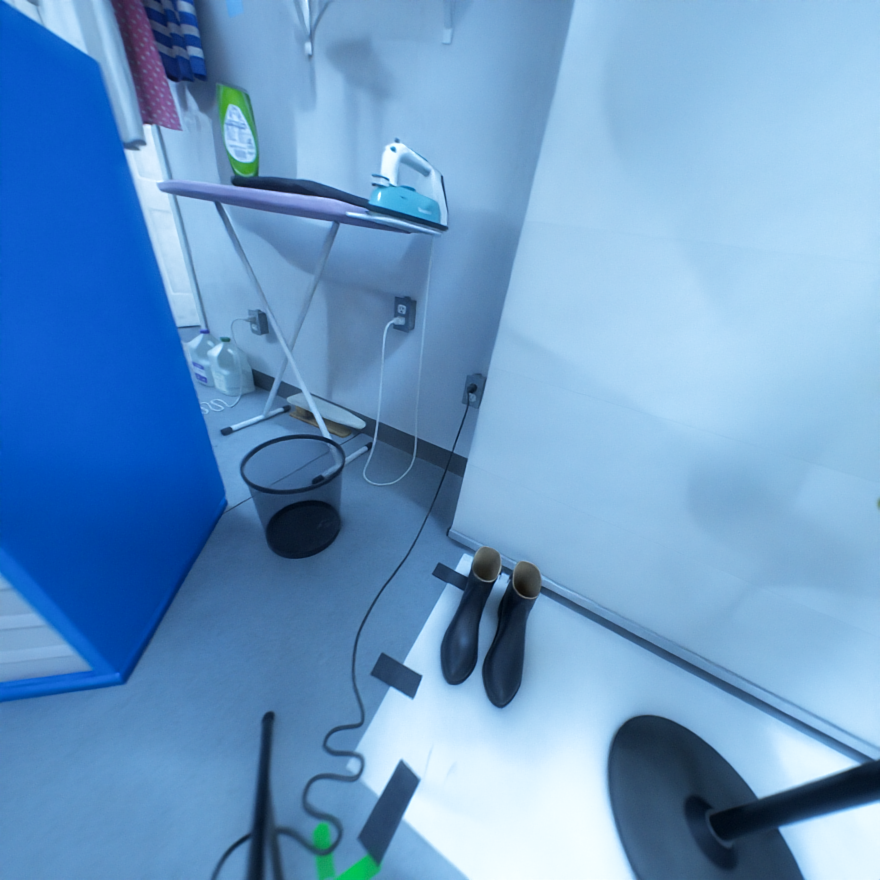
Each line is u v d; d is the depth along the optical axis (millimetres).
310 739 573
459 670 667
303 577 838
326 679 654
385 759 563
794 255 431
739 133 411
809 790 403
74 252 469
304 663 672
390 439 1444
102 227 516
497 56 745
